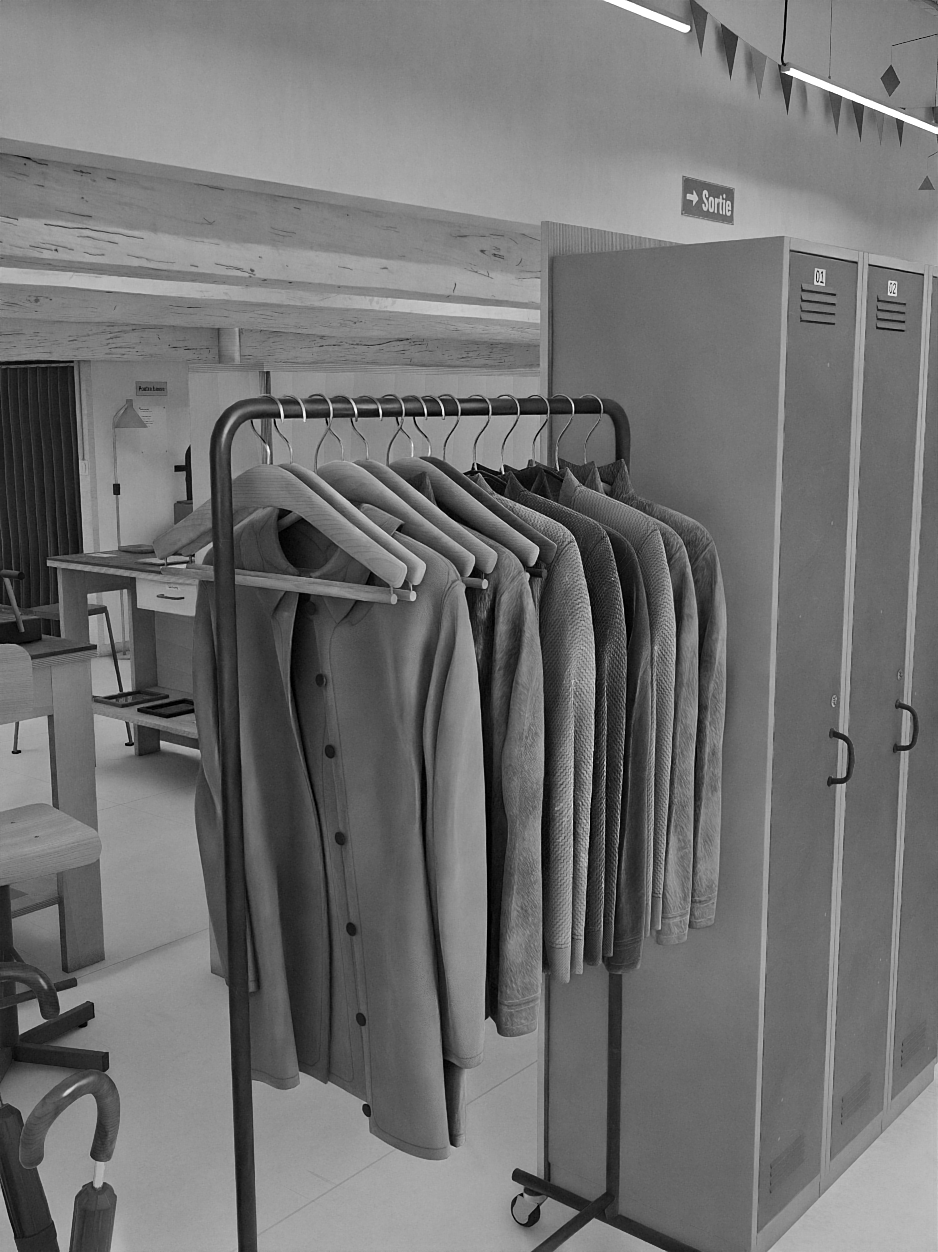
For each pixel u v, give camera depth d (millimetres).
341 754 1674
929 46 6012
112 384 8141
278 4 3128
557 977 1801
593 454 2380
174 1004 3486
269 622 1775
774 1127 2407
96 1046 3260
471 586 1634
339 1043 1828
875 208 5747
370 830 1672
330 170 3306
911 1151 2791
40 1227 1642
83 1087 1369
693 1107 2424
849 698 2475
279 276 3419
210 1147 2816
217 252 3256
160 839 4806
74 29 2728
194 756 5934
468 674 1533
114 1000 3511
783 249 2103
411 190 3534
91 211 2974
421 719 1577
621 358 2318
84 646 3600
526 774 1668
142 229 3081
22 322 7280
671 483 2286
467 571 1578
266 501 1601
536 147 3920
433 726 1551
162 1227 2543
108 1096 1404
